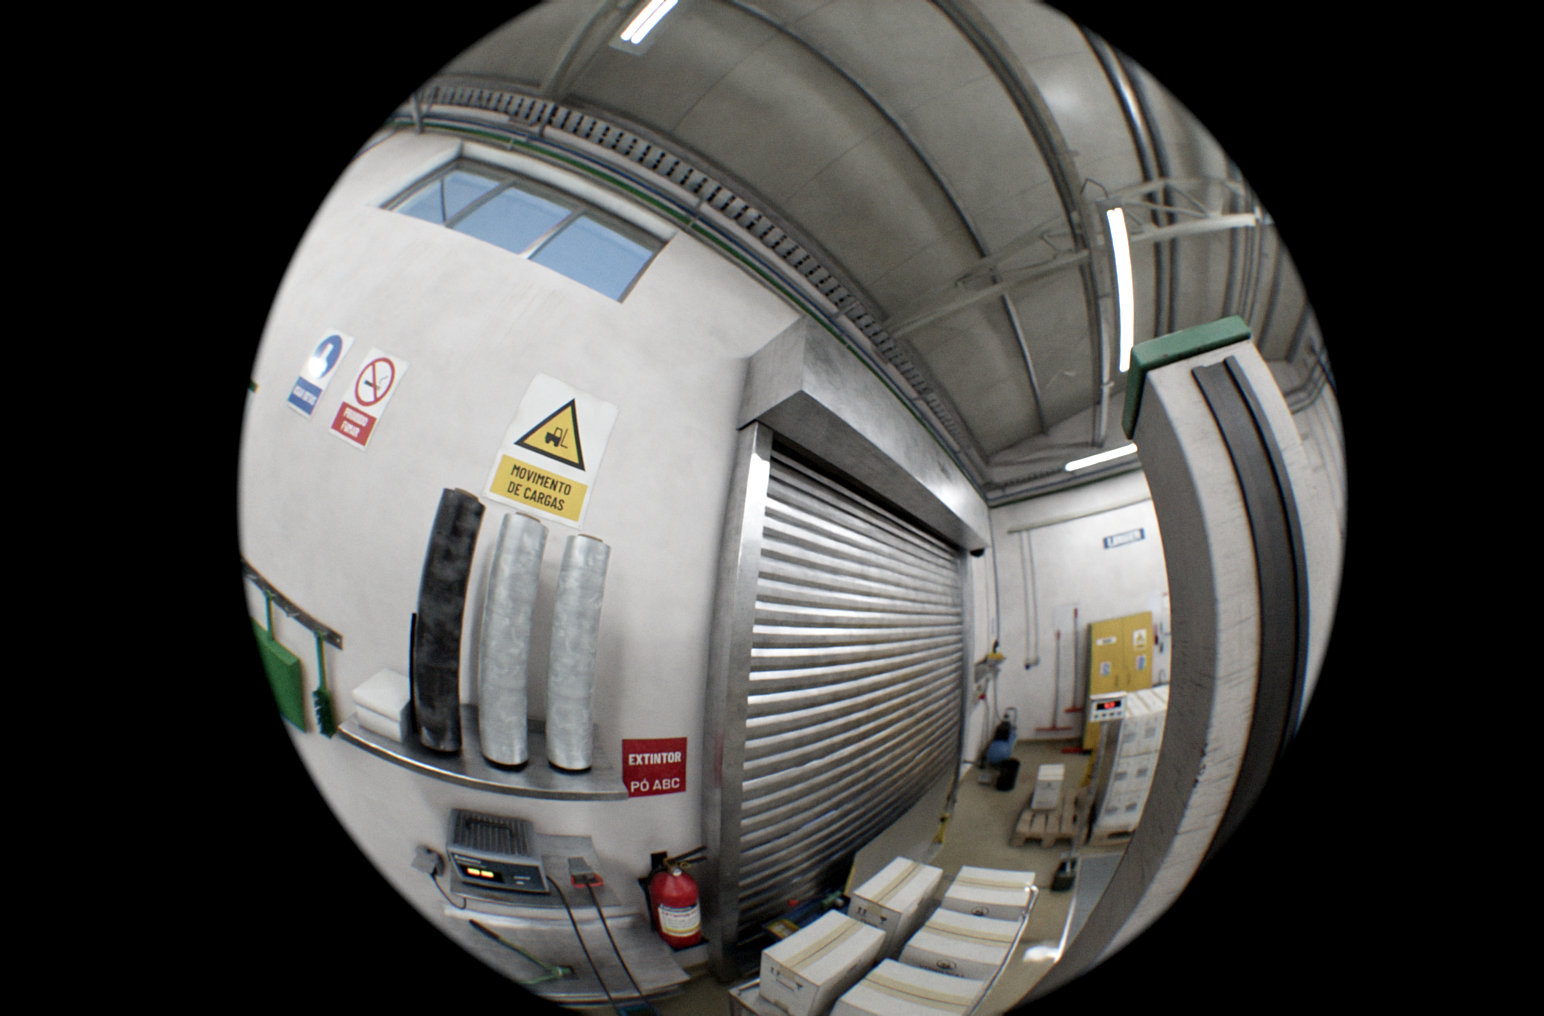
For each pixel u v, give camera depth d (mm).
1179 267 932
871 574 1583
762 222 1395
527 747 356
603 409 840
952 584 2469
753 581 965
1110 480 3040
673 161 975
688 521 983
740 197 1248
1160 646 1834
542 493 672
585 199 897
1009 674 3397
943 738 1820
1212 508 160
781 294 1686
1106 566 2837
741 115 1027
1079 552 3204
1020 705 3084
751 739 864
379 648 230
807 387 985
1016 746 2800
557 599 510
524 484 638
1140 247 1150
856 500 1667
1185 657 188
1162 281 1254
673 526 941
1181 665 196
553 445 713
